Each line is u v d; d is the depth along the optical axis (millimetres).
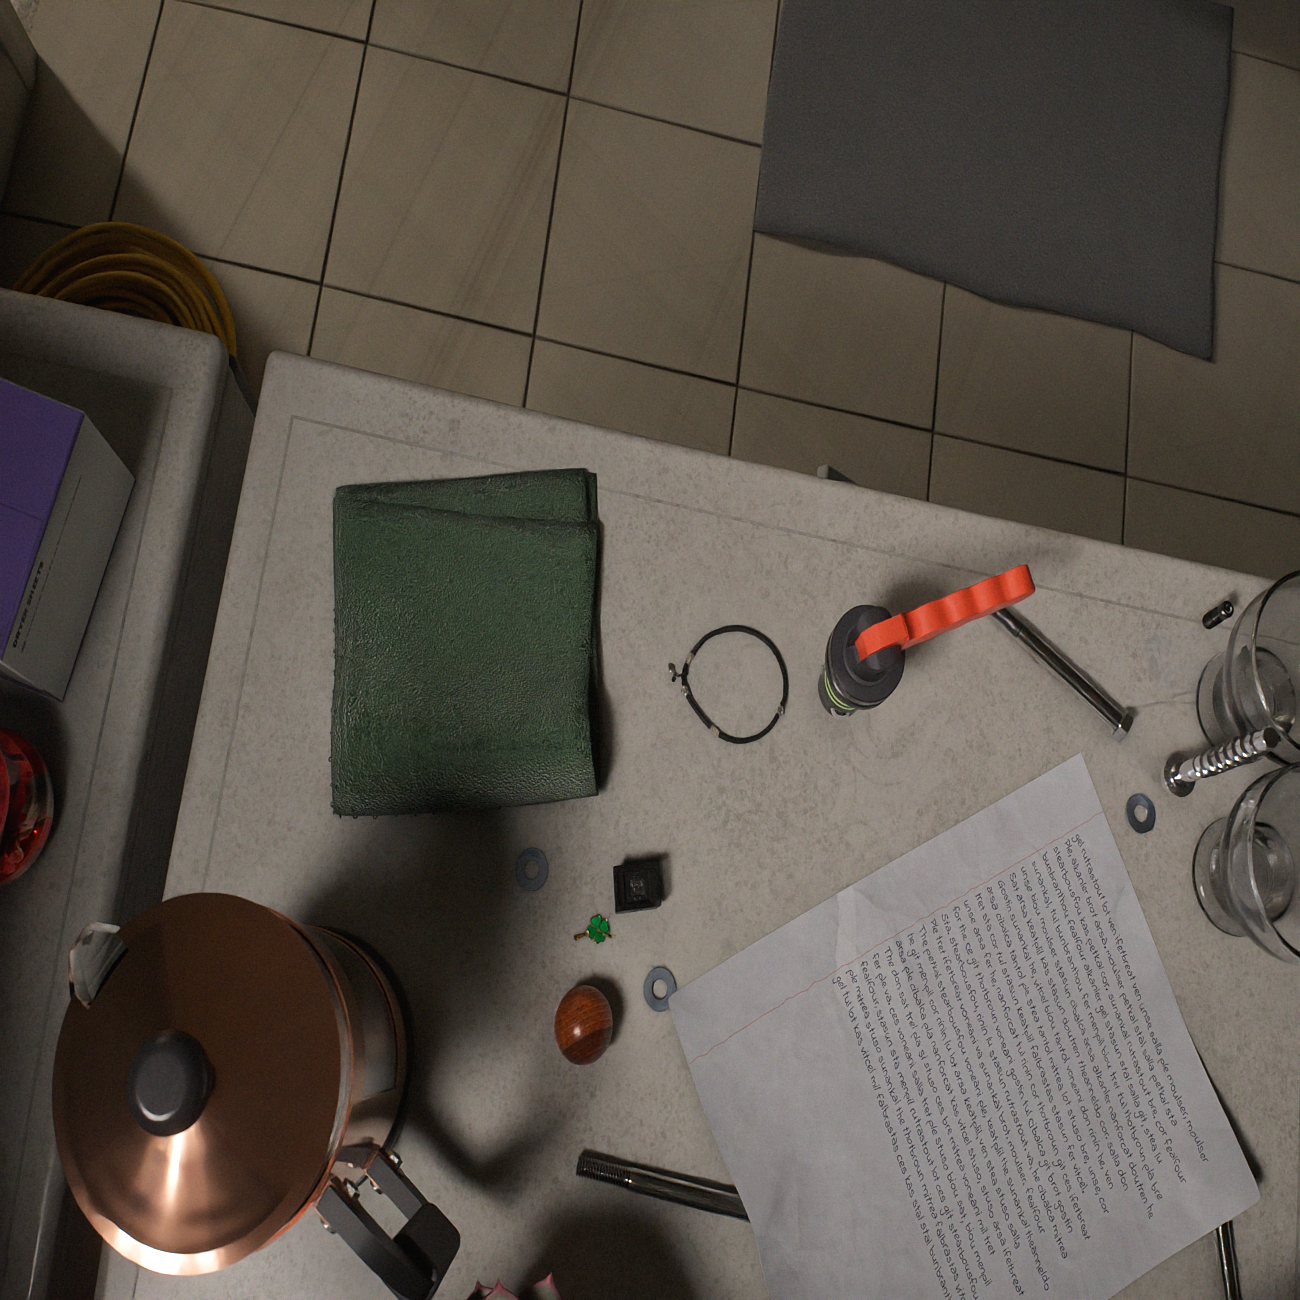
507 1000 668
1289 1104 717
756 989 686
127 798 663
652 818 697
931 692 734
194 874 658
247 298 1735
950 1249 675
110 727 666
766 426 1806
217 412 721
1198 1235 687
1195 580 771
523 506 712
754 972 688
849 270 1873
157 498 693
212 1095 442
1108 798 736
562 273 1807
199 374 709
